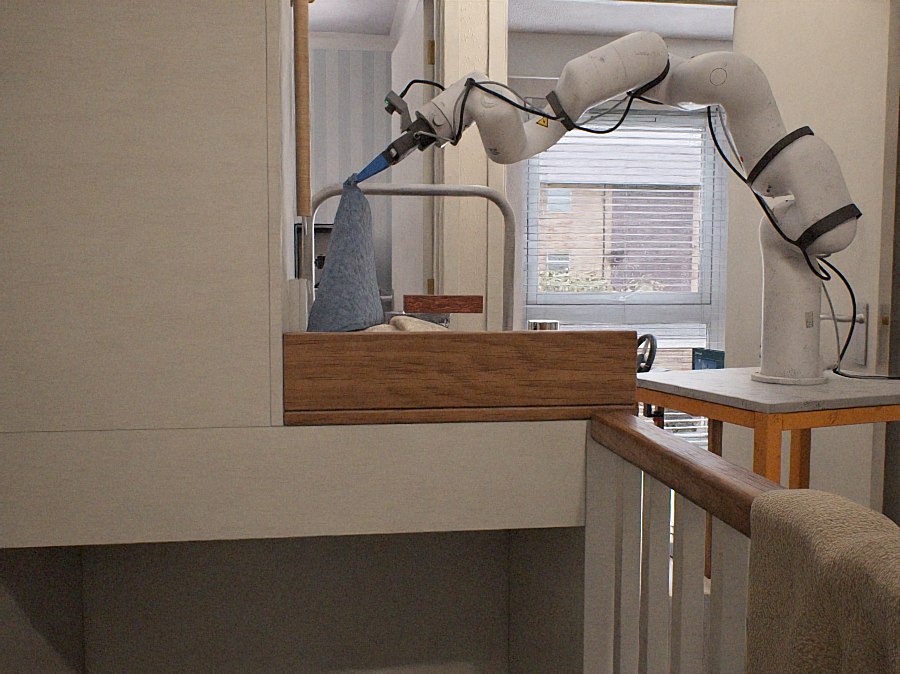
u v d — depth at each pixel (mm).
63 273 1184
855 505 720
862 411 1361
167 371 1212
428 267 2907
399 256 3449
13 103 1159
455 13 2734
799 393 1388
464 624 1850
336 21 4575
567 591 1411
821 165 1399
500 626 1861
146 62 1178
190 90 1189
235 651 1788
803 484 1800
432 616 1839
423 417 1262
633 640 1213
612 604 1327
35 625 1462
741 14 2831
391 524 1271
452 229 2783
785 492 770
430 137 1487
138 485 1218
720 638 903
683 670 1008
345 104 4894
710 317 5407
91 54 1168
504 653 1866
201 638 1776
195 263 1206
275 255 1220
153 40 1177
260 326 1225
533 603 1642
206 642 1778
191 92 1189
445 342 1258
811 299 1495
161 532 1227
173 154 1192
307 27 1275
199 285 1209
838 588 649
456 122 1482
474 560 1842
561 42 4802
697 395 1432
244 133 1202
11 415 1188
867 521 690
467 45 2761
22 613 1400
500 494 1290
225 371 1223
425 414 1262
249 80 1198
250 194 1210
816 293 1499
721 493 866
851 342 2254
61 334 1189
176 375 1214
